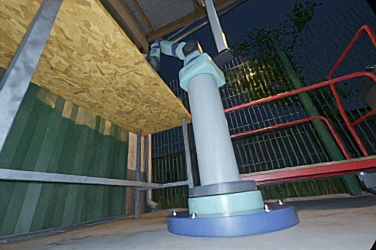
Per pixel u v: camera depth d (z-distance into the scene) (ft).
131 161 5.460
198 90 2.531
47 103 3.149
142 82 2.879
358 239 0.898
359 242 0.849
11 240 2.280
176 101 3.541
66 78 2.612
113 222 3.336
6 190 2.312
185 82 2.812
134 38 7.504
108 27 1.939
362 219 1.356
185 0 8.124
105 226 2.788
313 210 2.134
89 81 2.722
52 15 1.338
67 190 3.083
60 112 3.312
